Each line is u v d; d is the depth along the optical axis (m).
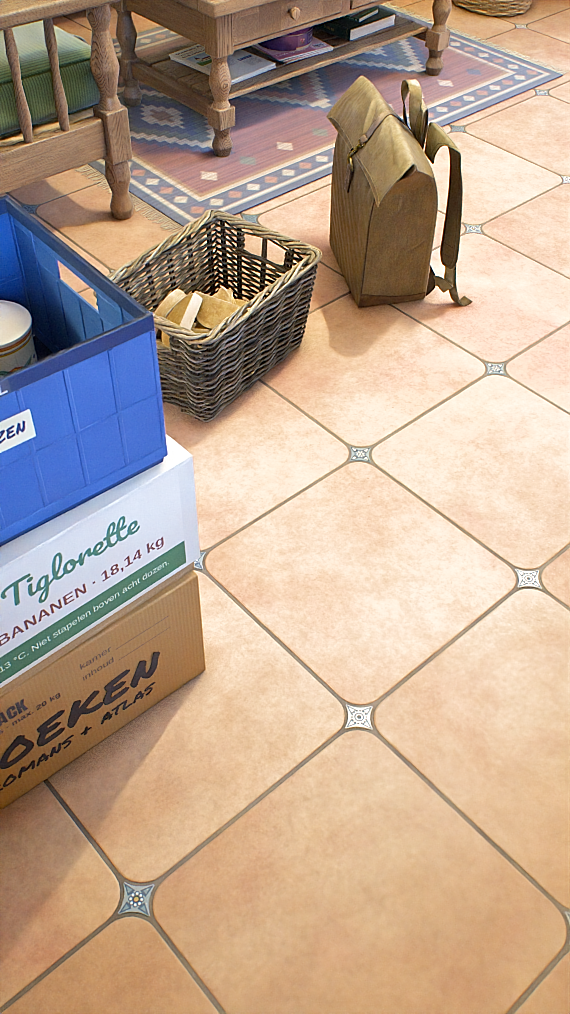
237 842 1.383
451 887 1.342
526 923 1.309
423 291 2.347
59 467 1.100
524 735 1.514
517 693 1.569
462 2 3.785
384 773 1.464
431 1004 1.235
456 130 3.042
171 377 1.975
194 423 2.028
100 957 1.269
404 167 2.003
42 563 1.144
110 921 1.304
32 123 2.343
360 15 3.172
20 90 2.210
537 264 2.491
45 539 1.129
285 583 1.724
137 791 1.437
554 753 1.493
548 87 3.290
